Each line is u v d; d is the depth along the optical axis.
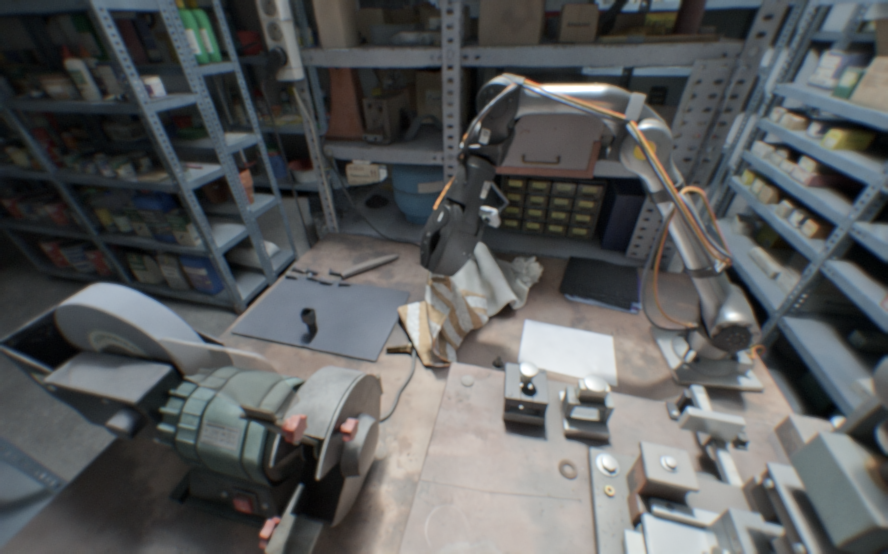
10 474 1.253
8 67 1.623
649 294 0.830
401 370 0.666
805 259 1.410
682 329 0.622
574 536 0.397
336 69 0.908
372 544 0.444
